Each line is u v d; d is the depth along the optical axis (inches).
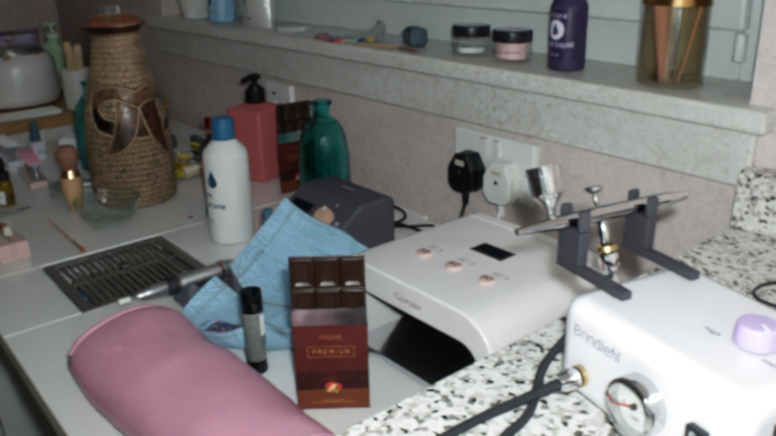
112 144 43.90
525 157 37.25
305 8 56.98
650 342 15.40
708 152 29.44
